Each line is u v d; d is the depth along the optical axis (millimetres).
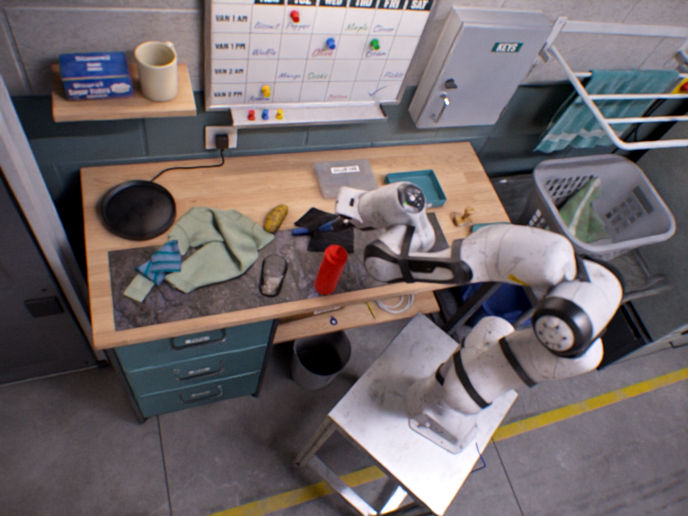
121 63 1058
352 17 1196
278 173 1511
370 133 1604
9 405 1807
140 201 1332
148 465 1824
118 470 1792
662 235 1697
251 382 1812
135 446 1844
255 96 1316
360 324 2003
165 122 1319
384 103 1476
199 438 1912
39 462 1743
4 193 1032
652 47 1644
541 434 2263
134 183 1352
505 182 1981
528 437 2241
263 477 1899
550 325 854
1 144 942
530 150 1972
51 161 1317
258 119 1336
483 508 2038
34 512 1667
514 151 1944
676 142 1385
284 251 1378
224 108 1314
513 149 1930
